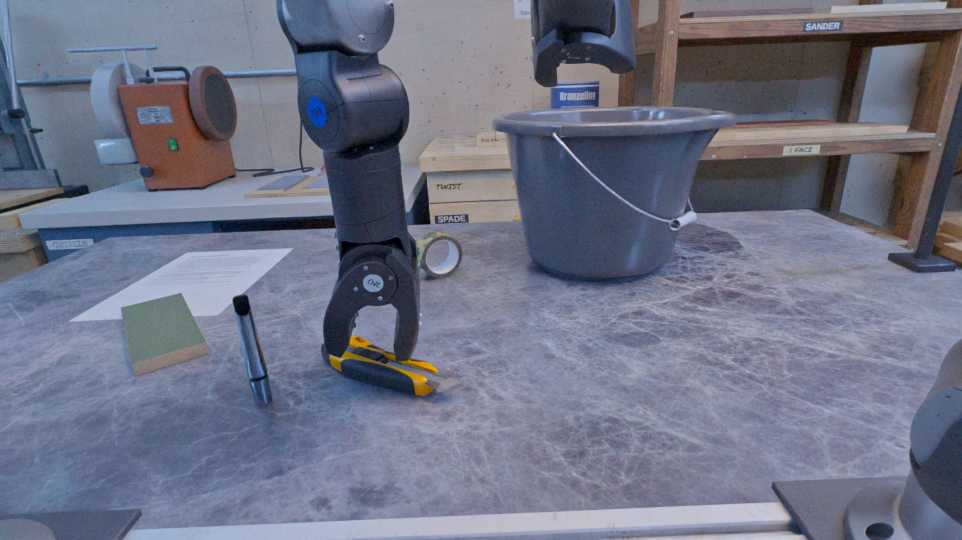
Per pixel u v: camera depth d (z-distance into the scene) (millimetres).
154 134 1369
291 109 1718
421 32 1650
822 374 511
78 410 500
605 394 493
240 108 1712
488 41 1666
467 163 1270
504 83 1713
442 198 1324
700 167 1837
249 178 1585
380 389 515
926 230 754
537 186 723
